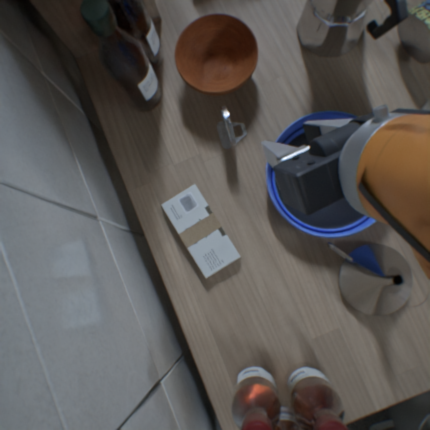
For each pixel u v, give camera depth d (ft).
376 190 0.958
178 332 2.417
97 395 1.137
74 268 1.343
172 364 2.009
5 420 0.754
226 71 2.291
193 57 2.278
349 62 2.277
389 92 2.244
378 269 1.982
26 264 1.060
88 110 2.540
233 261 2.183
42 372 0.928
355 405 2.081
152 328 1.930
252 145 2.262
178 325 2.495
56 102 1.936
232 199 2.237
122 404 1.268
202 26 2.224
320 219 2.183
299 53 2.302
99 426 1.078
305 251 2.181
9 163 1.199
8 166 1.185
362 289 2.027
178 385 1.958
